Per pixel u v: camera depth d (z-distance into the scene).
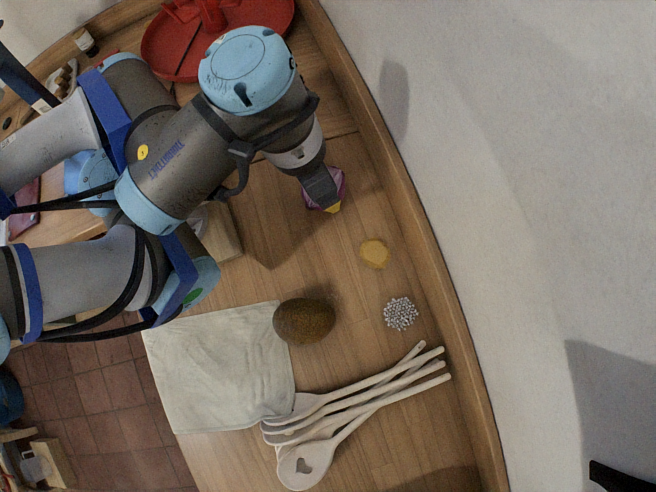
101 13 0.550
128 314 1.387
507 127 0.216
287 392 0.477
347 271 0.518
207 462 0.458
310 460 0.419
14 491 0.734
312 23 0.573
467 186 0.311
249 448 0.465
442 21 0.230
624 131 0.114
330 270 0.518
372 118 0.469
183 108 0.199
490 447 0.381
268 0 0.631
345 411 0.447
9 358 1.321
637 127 0.103
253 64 0.172
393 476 0.455
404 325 0.489
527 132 0.197
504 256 0.284
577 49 0.120
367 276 0.516
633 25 0.069
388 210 0.536
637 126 0.103
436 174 0.372
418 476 0.454
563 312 0.214
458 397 0.475
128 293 0.268
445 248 0.419
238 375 0.486
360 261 0.520
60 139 0.192
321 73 0.589
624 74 0.096
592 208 0.159
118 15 0.588
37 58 0.537
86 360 1.341
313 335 0.437
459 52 0.231
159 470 1.245
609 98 0.115
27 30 0.428
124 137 0.205
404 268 0.518
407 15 0.278
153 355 0.489
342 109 0.572
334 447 0.427
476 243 0.331
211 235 0.512
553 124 0.168
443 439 0.466
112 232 0.275
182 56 0.593
